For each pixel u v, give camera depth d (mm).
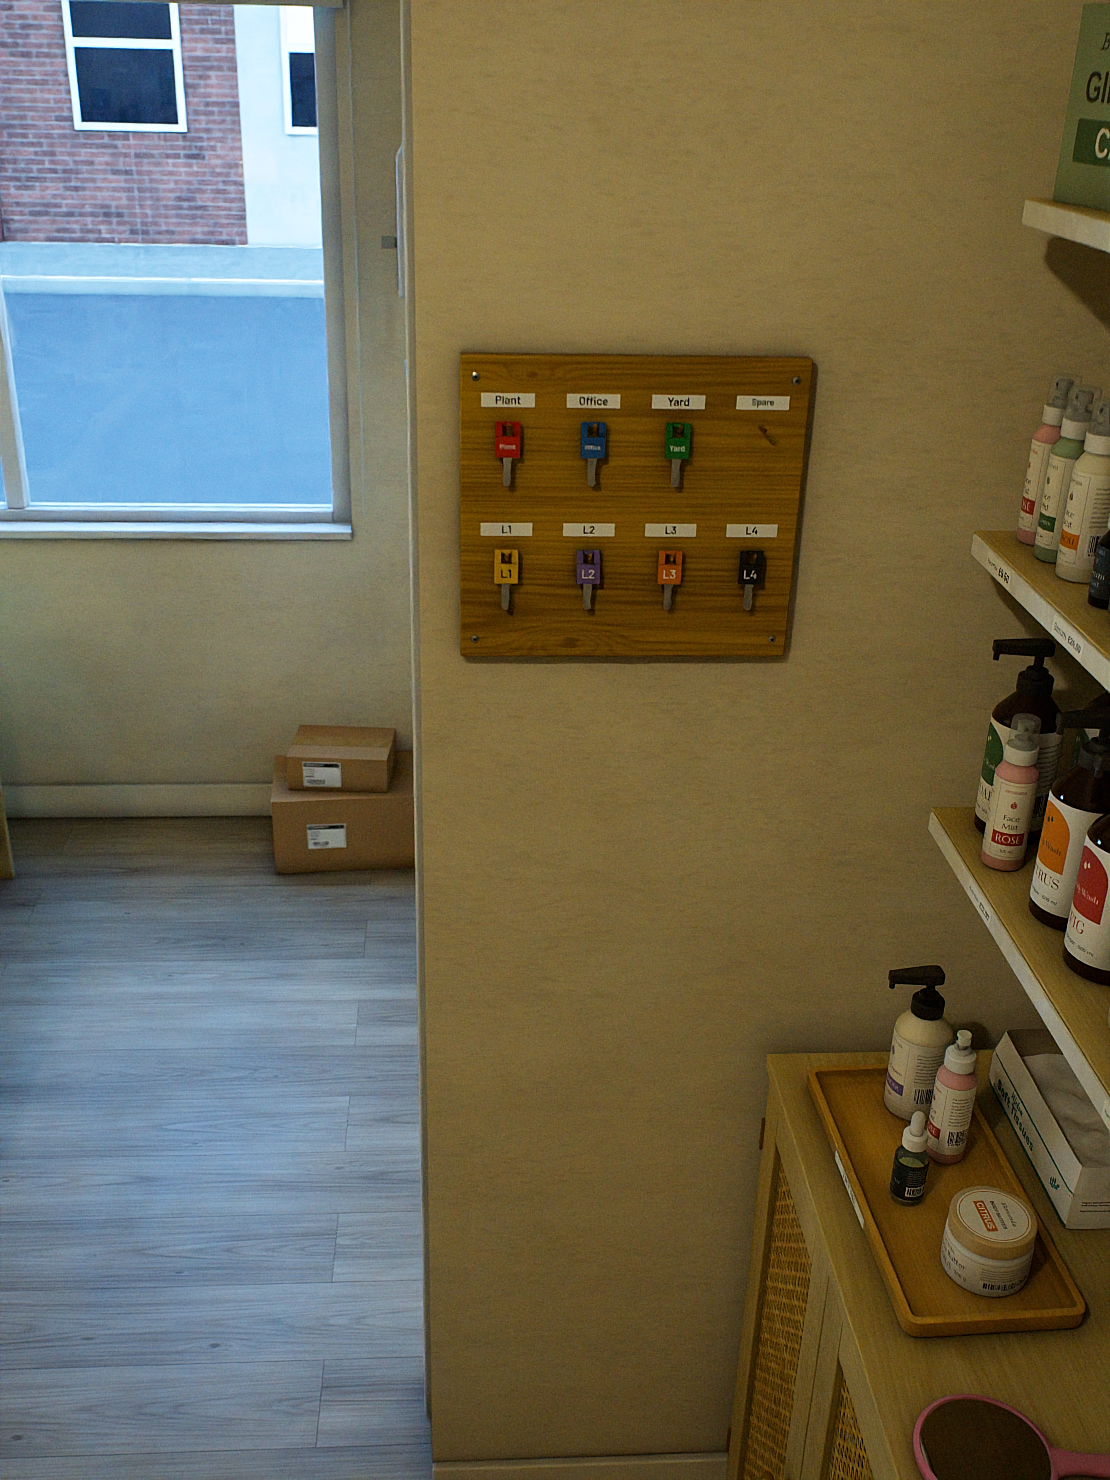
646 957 1654
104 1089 2802
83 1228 2476
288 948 3249
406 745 3747
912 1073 1532
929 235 1333
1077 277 1357
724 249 1327
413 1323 2311
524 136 1276
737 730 1538
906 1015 1537
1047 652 1387
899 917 1651
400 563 3537
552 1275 1853
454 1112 1732
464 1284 1851
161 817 3775
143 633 3574
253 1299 2347
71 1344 2258
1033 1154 1505
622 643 1470
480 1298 1863
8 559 3473
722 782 1563
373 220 3197
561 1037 1694
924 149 1301
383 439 3405
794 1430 1559
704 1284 1876
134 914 3358
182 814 3777
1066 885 1289
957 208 1324
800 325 1361
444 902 1606
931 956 1677
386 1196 2563
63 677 3610
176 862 3573
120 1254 2426
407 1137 2701
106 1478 2050
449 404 1372
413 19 1231
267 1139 2687
